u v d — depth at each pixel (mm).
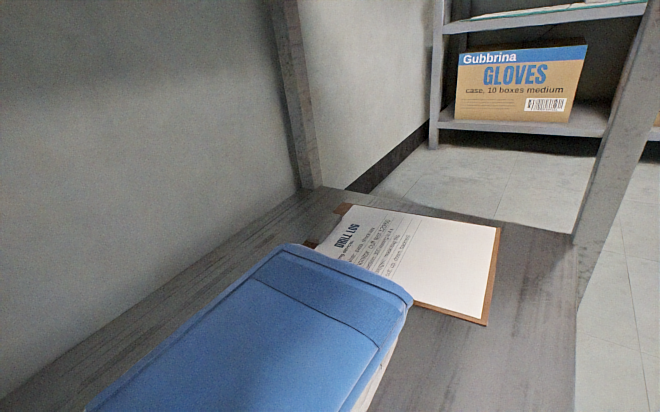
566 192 1048
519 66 1210
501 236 543
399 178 1288
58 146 411
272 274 391
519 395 321
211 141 596
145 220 523
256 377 281
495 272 472
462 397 326
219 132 607
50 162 407
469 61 1289
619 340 590
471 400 323
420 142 1582
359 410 297
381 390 342
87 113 429
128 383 301
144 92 483
